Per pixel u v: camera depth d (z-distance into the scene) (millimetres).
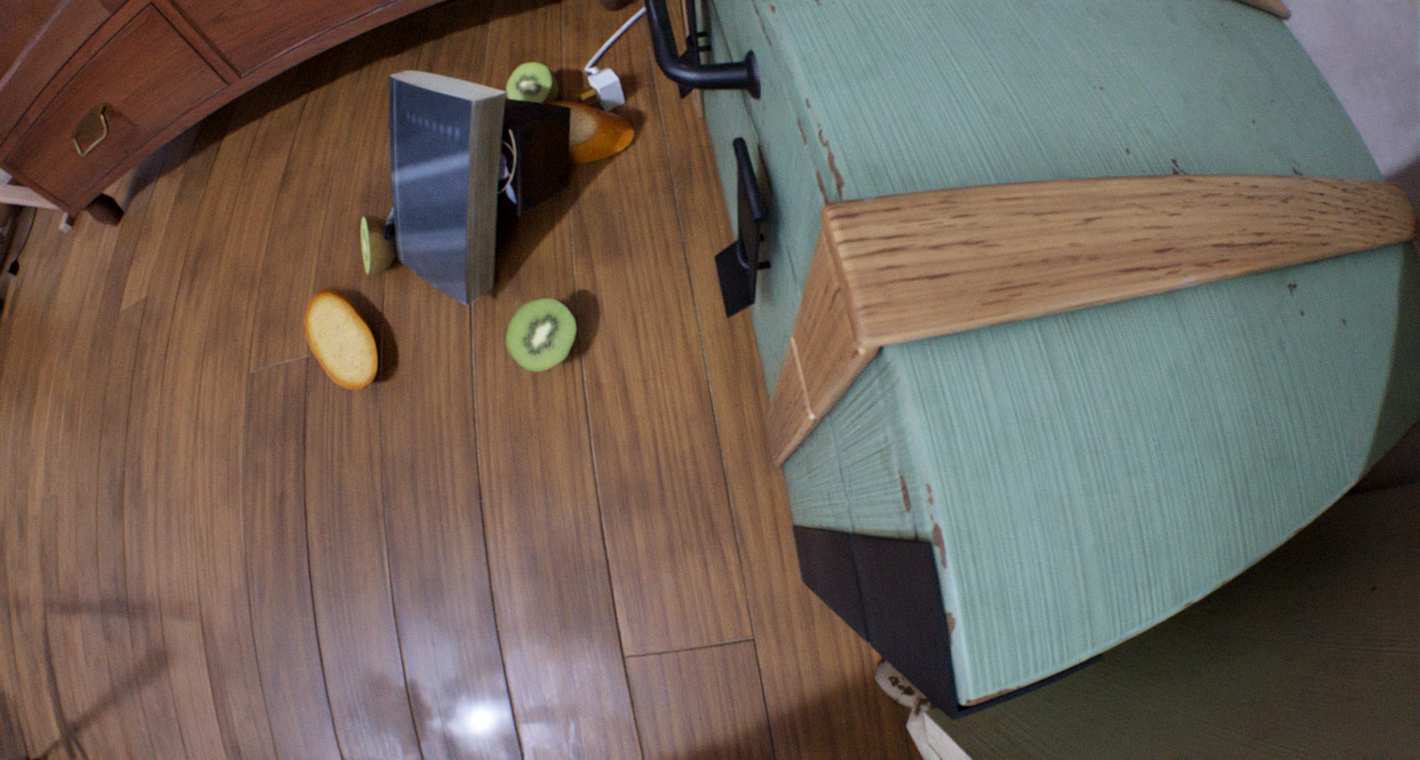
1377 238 104
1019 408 108
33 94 260
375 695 353
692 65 194
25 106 262
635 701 348
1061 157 127
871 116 133
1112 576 95
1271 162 125
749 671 351
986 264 110
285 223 504
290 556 391
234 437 430
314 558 390
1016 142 129
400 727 344
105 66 313
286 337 458
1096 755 127
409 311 453
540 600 374
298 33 432
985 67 138
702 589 371
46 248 609
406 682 358
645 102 505
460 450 412
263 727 339
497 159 375
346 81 570
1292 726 73
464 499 400
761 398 410
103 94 343
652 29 205
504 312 445
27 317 554
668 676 353
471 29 572
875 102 134
